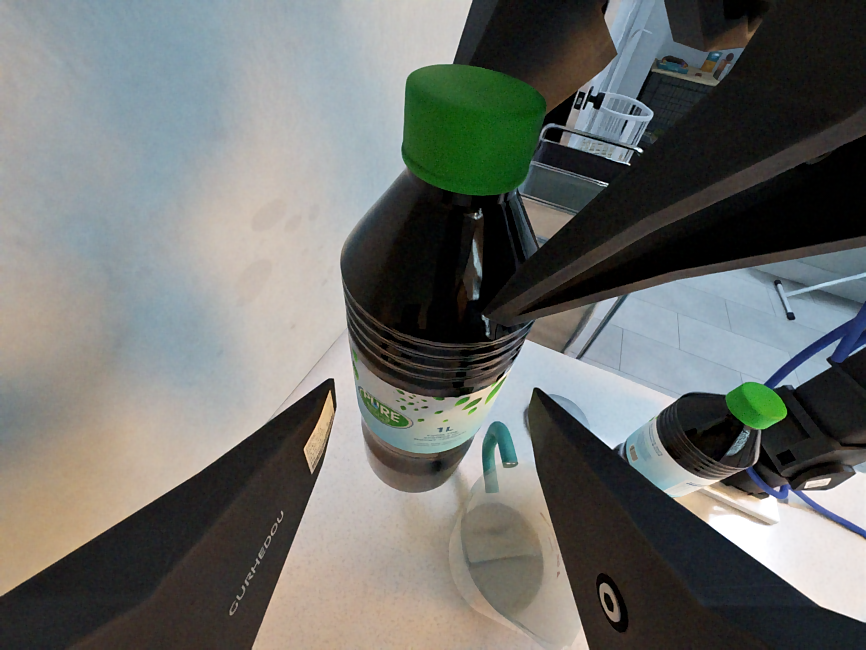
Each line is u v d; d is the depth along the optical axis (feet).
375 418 0.438
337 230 1.229
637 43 9.794
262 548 0.209
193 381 0.880
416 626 0.947
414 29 1.208
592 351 5.648
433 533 1.097
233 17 0.646
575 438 0.248
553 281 0.228
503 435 0.982
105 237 0.587
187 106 0.629
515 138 0.214
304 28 0.796
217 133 0.699
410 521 1.111
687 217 0.227
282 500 0.227
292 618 0.927
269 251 0.957
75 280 0.571
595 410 1.467
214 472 0.194
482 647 0.936
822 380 0.938
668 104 12.383
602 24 0.355
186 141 0.650
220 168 0.733
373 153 1.260
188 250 0.735
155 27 0.545
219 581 0.173
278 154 0.861
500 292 0.253
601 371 1.609
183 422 0.899
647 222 0.184
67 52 0.468
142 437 0.802
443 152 0.218
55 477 0.657
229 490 0.183
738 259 0.224
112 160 0.557
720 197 0.167
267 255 0.956
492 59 0.331
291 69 0.805
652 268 0.244
